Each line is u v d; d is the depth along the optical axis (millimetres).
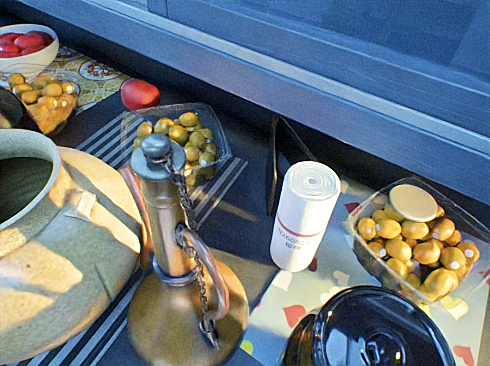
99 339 342
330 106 210
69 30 736
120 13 270
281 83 220
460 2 322
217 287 168
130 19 266
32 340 238
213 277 167
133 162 162
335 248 428
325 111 214
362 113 200
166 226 188
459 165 185
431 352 197
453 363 194
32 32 665
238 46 225
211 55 240
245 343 346
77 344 337
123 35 283
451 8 312
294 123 531
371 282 399
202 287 236
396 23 283
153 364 276
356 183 506
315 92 210
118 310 362
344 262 415
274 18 210
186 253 201
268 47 217
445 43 262
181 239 195
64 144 535
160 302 263
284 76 217
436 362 194
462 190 193
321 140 521
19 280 229
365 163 500
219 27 229
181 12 240
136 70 685
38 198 233
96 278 259
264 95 235
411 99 185
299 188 310
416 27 279
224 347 282
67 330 252
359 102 199
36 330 236
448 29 280
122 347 340
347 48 189
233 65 234
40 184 381
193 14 235
